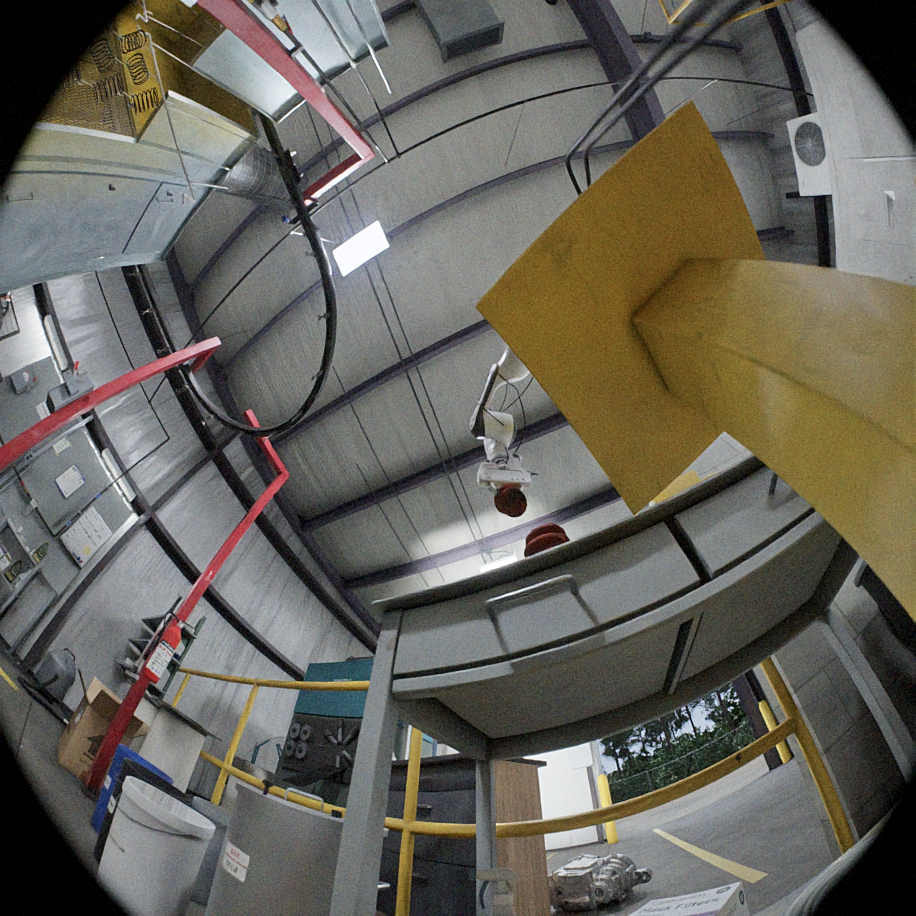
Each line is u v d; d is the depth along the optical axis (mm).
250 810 287
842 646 316
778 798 845
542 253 239
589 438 325
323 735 2219
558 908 703
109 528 1749
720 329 152
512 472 1045
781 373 100
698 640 436
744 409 156
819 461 94
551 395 303
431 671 413
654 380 291
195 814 362
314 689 1148
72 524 1306
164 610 2246
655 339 239
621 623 375
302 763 1985
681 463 339
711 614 393
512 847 713
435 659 422
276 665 3577
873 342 53
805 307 95
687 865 714
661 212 209
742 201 185
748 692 3071
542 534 696
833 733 264
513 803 880
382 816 260
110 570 1710
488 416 1051
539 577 468
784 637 455
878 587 300
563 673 445
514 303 261
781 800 772
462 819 791
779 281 118
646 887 669
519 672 358
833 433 76
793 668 476
